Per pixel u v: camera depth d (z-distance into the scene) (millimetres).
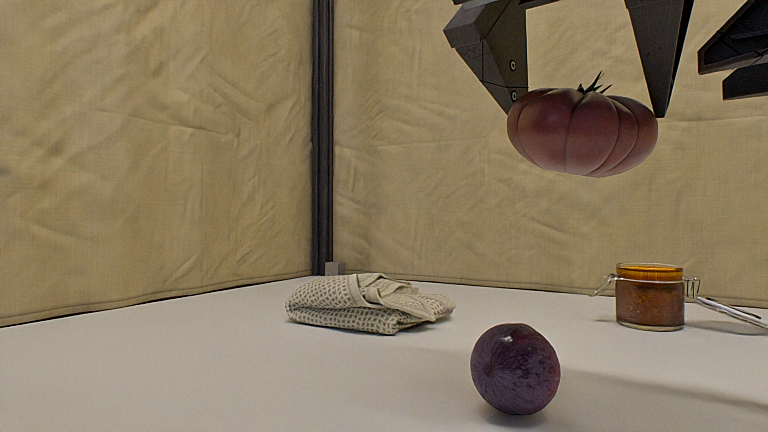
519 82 349
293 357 411
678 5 243
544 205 779
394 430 272
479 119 829
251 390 334
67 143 588
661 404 310
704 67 241
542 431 271
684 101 676
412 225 892
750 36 226
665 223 683
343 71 975
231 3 807
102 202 613
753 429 274
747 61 227
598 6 733
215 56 774
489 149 819
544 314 588
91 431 271
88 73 605
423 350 432
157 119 690
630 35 717
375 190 933
